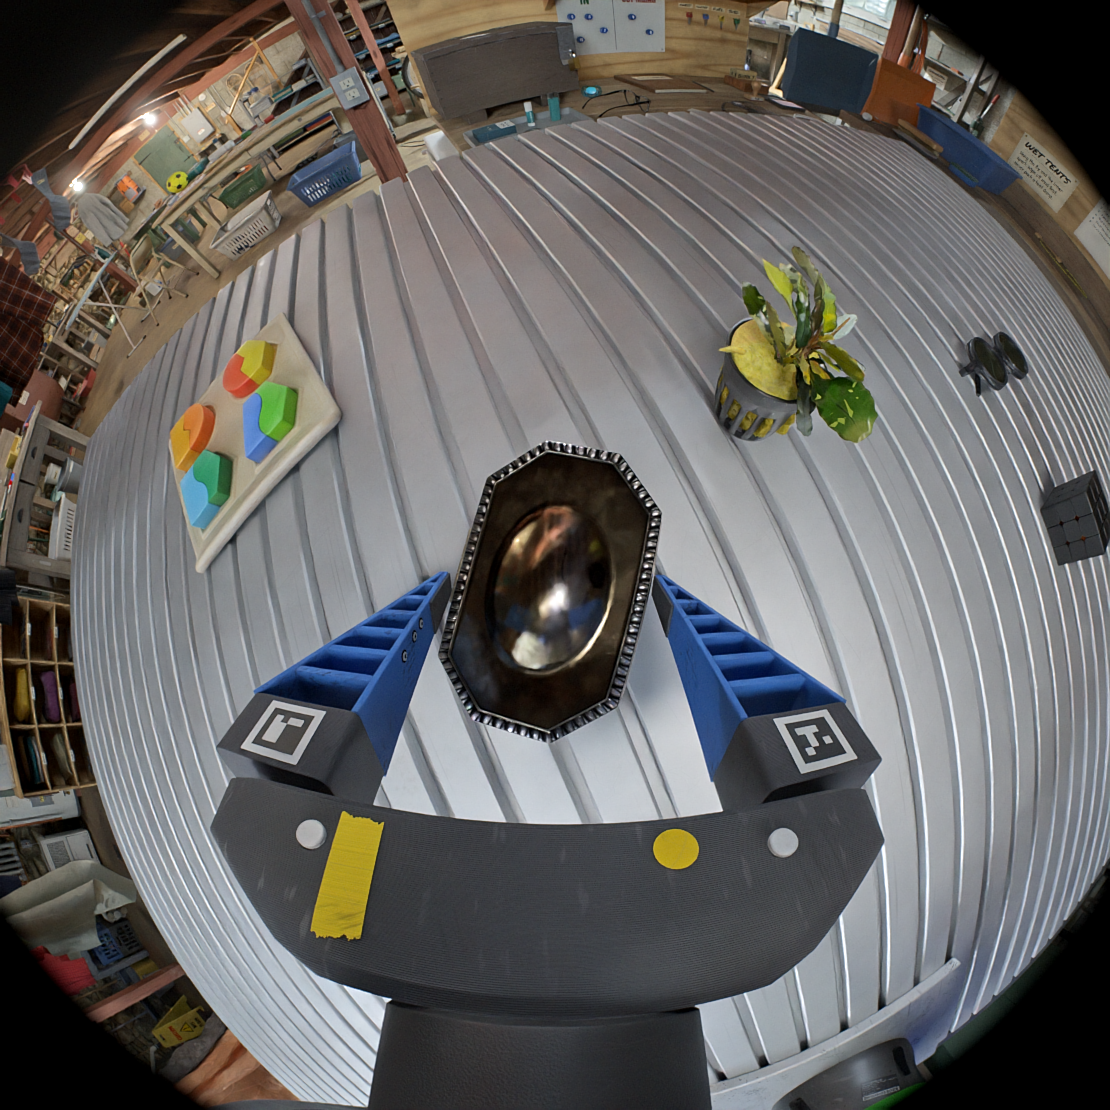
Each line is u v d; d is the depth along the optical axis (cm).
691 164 26.5
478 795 18.2
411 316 26.9
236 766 6.9
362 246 29.2
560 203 26.5
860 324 20.4
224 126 221.3
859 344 20.2
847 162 25.4
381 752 9.6
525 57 42.4
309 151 254.4
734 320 21.7
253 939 16.8
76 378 223.2
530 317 24.7
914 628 16.3
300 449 22.1
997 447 16.8
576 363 22.4
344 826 5.0
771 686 9.8
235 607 22.7
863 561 17.7
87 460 34.9
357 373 24.9
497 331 23.8
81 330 230.9
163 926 17.6
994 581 15.4
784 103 50.9
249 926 17.2
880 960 11.0
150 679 23.2
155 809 20.6
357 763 8.1
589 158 28.7
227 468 23.4
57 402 181.7
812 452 19.3
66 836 91.0
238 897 18.3
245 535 23.8
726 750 8.9
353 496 22.8
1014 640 14.1
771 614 18.1
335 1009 14.8
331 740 7.6
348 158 167.6
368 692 9.3
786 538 19.5
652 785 18.2
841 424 11.2
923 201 23.0
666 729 17.7
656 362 21.7
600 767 17.8
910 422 18.6
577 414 23.0
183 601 23.9
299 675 10.0
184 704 22.4
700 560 19.2
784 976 12.2
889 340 19.9
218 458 22.6
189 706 21.9
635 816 16.9
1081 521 10.5
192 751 21.2
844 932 12.3
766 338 14.1
